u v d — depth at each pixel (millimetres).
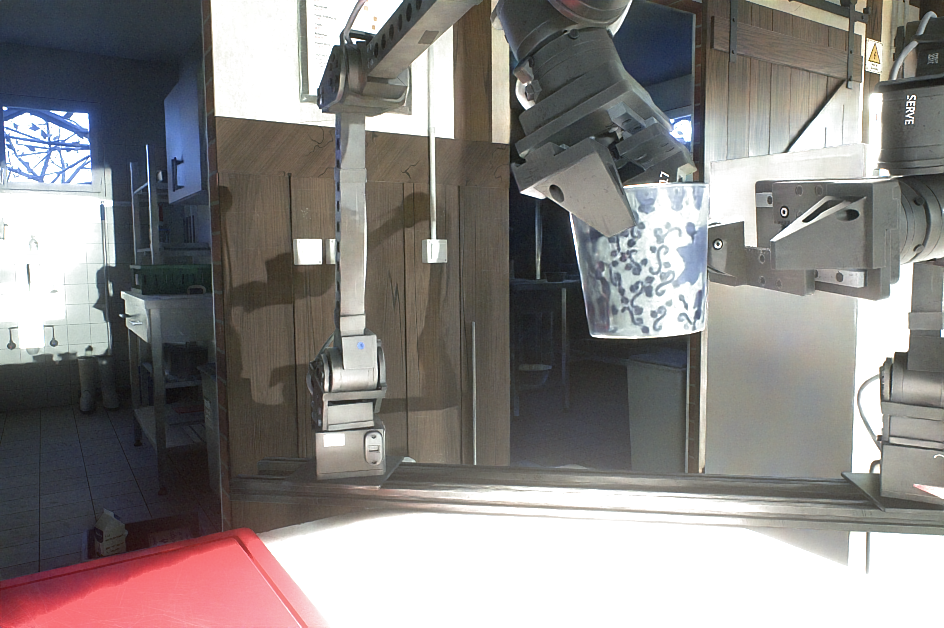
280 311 1815
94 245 5112
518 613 658
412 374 2039
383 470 965
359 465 959
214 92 1693
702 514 870
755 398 1551
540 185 357
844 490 922
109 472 3464
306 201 1833
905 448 848
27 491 3192
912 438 851
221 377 1793
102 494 3142
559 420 4463
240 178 1738
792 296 1469
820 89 2983
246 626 603
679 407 3018
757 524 858
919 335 833
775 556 776
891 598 680
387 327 1985
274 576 696
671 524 871
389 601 683
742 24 2648
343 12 1845
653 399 3138
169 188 3921
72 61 4962
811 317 1439
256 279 1776
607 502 885
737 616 649
